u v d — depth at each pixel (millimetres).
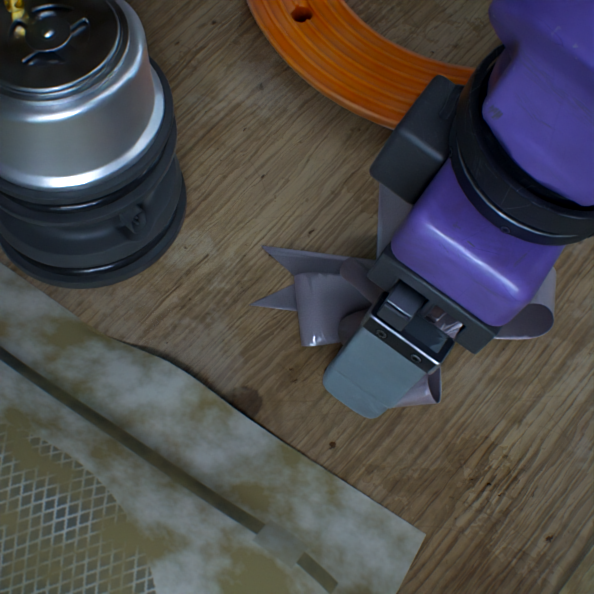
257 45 710
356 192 660
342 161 670
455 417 598
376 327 508
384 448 591
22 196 578
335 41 685
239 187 663
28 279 639
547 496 577
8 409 577
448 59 703
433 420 597
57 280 632
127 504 557
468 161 458
